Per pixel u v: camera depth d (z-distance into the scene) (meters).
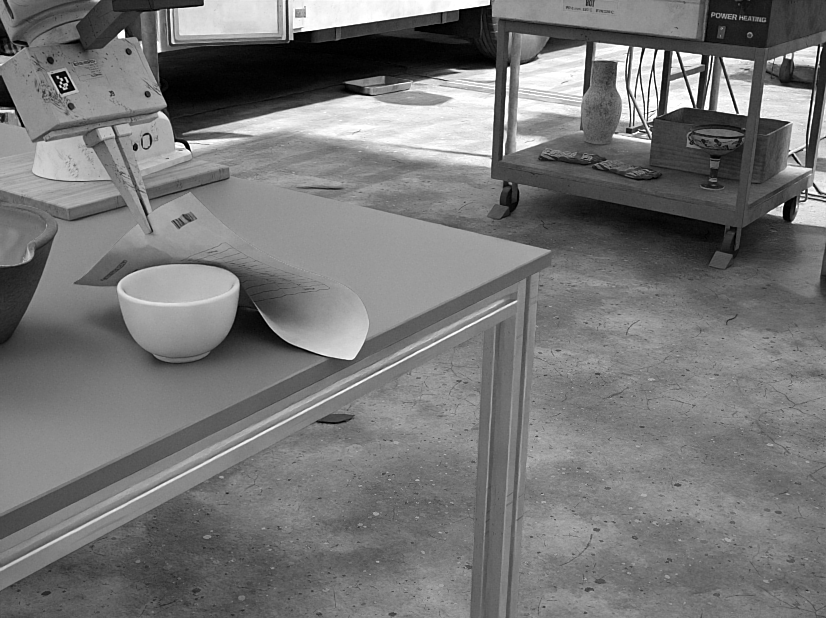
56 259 1.281
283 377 1.002
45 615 1.938
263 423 1.023
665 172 4.063
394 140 5.335
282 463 2.447
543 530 2.223
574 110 6.100
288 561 2.104
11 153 1.732
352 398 1.108
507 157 4.217
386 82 6.682
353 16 5.910
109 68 1.037
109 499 0.891
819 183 4.777
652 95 6.562
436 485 2.375
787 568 2.121
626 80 5.347
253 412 0.976
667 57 5.174
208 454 0.969
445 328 1.237
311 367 1.027
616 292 3.487
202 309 0.984
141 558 2.102
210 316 0.992
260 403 0.981
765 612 1.993
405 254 1.326
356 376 1.123
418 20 6.478
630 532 2.224
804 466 2.488
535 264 1.326
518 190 4.264
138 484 0.913
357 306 1.087
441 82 6.796
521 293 1.336
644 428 2.639
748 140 3.591
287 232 1.394
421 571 2.084
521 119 5.848
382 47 8.042
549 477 2.417
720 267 3.717
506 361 1.369
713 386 2.865
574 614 1.975
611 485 2.392
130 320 0.997
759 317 3.318
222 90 6.398
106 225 1.404
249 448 0.999
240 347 1.062
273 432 1.021
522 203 4.387
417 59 7.578
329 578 2.057
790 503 2.340
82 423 0.912
